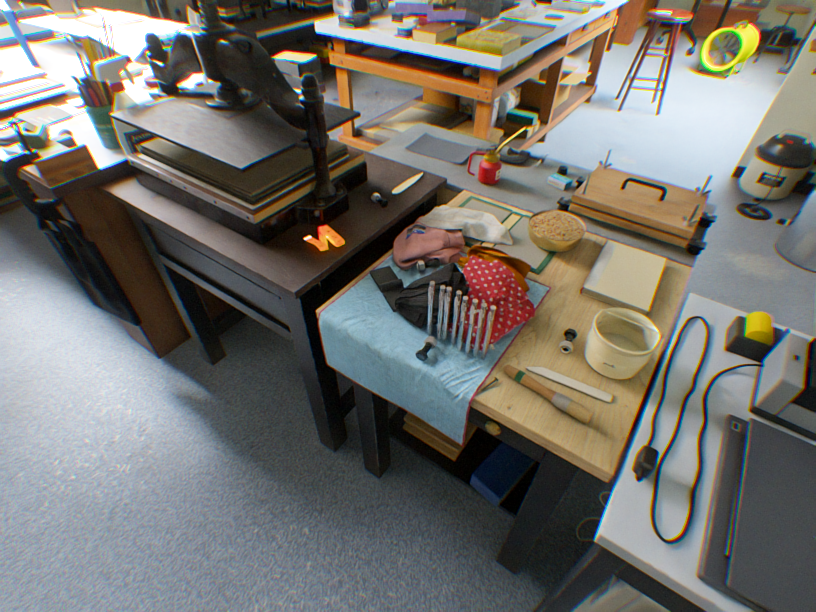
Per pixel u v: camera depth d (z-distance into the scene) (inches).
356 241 42.98
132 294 63.02
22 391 66.80
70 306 80.04
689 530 24.88
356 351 36.19
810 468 26.43
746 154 114.14
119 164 51.11
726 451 27.63
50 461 58.90
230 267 44.50
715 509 25.06
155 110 44.32
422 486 57.02
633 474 27.19
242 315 72.28
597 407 30.63
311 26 147.25
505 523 53.85
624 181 46.30
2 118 59.46
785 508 24.72
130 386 67.67
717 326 36.36
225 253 41.39
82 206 53.09
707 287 85.71
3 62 70.15
